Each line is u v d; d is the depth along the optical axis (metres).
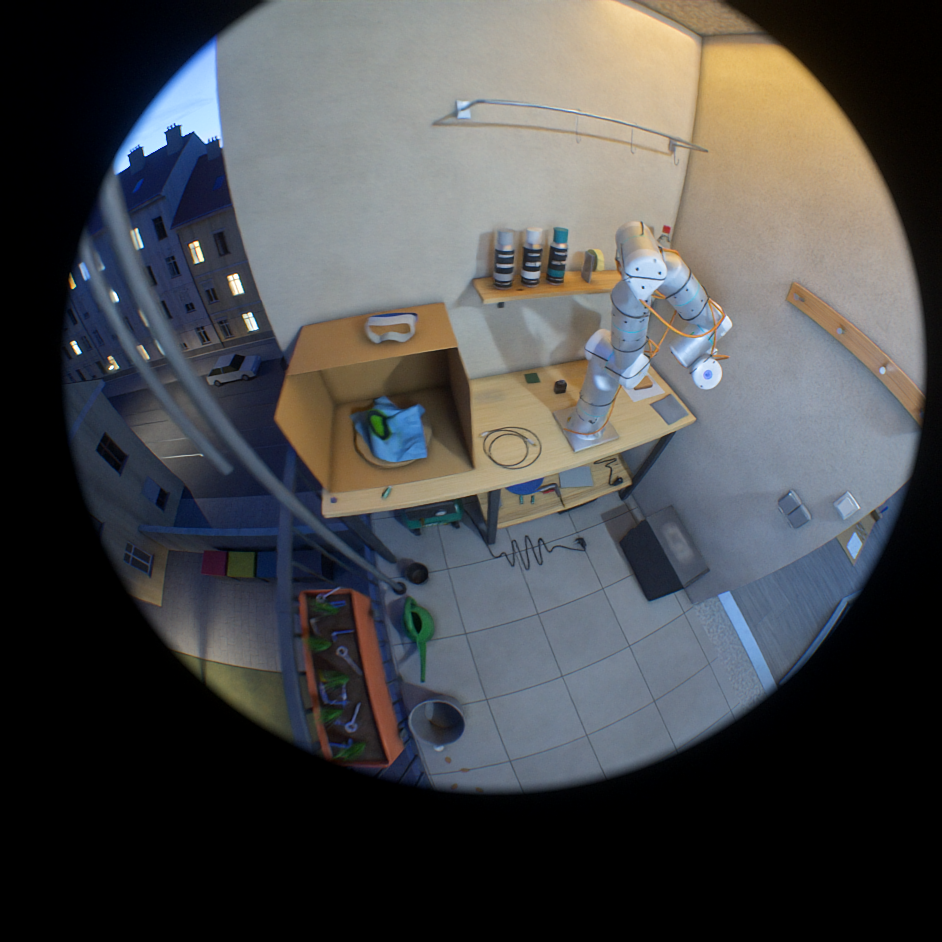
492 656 1.104
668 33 0.577
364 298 1.034
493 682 0.988
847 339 0.517
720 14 0.368
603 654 1.077
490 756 0.642
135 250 0.195
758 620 1.004
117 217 0.151
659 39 0.598
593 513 1.772
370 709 0.372
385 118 0.673
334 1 0.363
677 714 0.700
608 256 1.206
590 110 0.787
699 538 1.232
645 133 0.871
